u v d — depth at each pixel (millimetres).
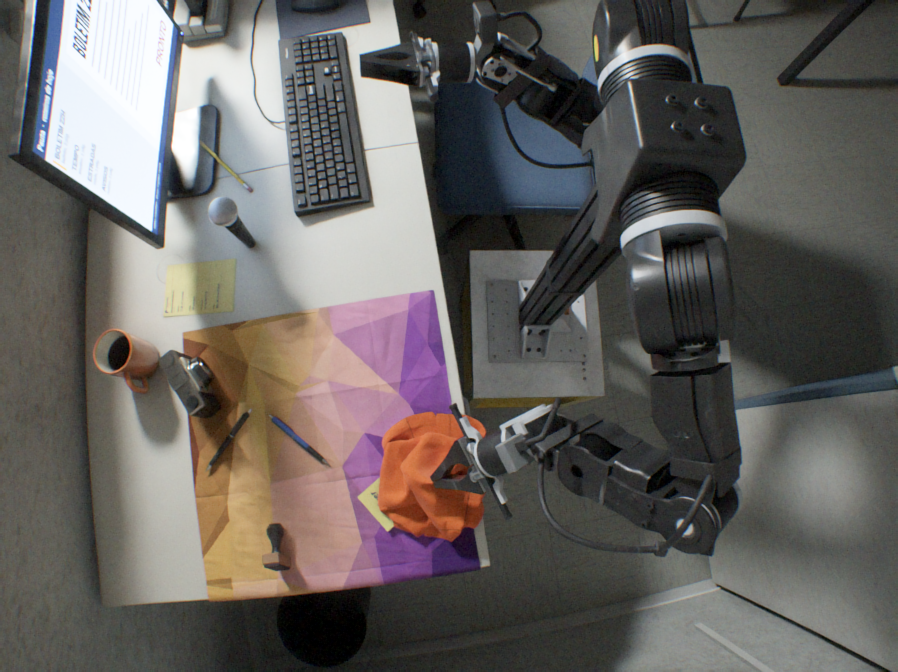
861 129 1804
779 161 1769
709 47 1876
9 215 707
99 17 642
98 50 636
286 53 942
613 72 460
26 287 729
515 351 1126
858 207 1733
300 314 855
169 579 766
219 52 972
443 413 816
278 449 810
